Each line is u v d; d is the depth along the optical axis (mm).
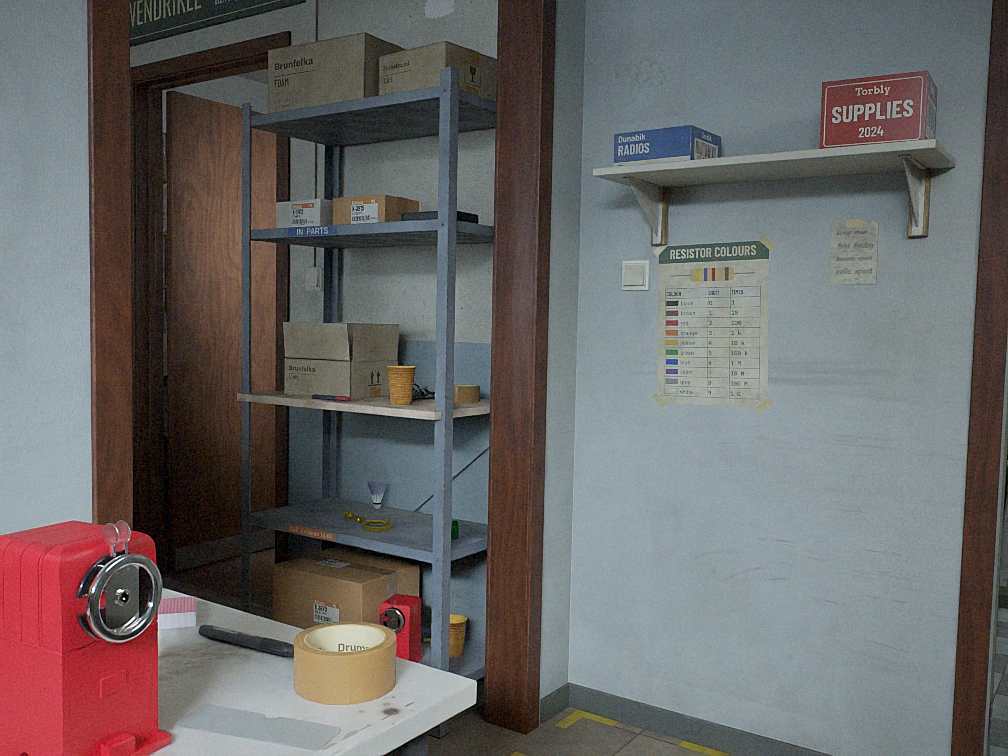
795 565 2289
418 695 902
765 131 2284
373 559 2928
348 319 3119
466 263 2826
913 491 2126
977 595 2048
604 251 2554
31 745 727
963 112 2033
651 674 2529
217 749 782
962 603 2066
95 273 1383
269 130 2830
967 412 2054
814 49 2208
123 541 740
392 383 2525
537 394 2434
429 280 2911
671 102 2422
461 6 2794
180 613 1079
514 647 2493
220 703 874
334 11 3093
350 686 876
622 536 2561
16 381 1306
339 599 2703
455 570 2903
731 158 2070
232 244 4112
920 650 2132
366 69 2582
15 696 734
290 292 3273
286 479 3312
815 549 2259
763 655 2346
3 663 739
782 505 2301
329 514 2884
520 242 2425
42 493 1346
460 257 2838
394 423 3021
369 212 2631
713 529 2408
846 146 1969
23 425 1318
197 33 3501
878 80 1929
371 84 2604
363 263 3068
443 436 2397
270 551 4366
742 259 2330
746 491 2352
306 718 845
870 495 2180
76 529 776
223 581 3859
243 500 2859
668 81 2424
